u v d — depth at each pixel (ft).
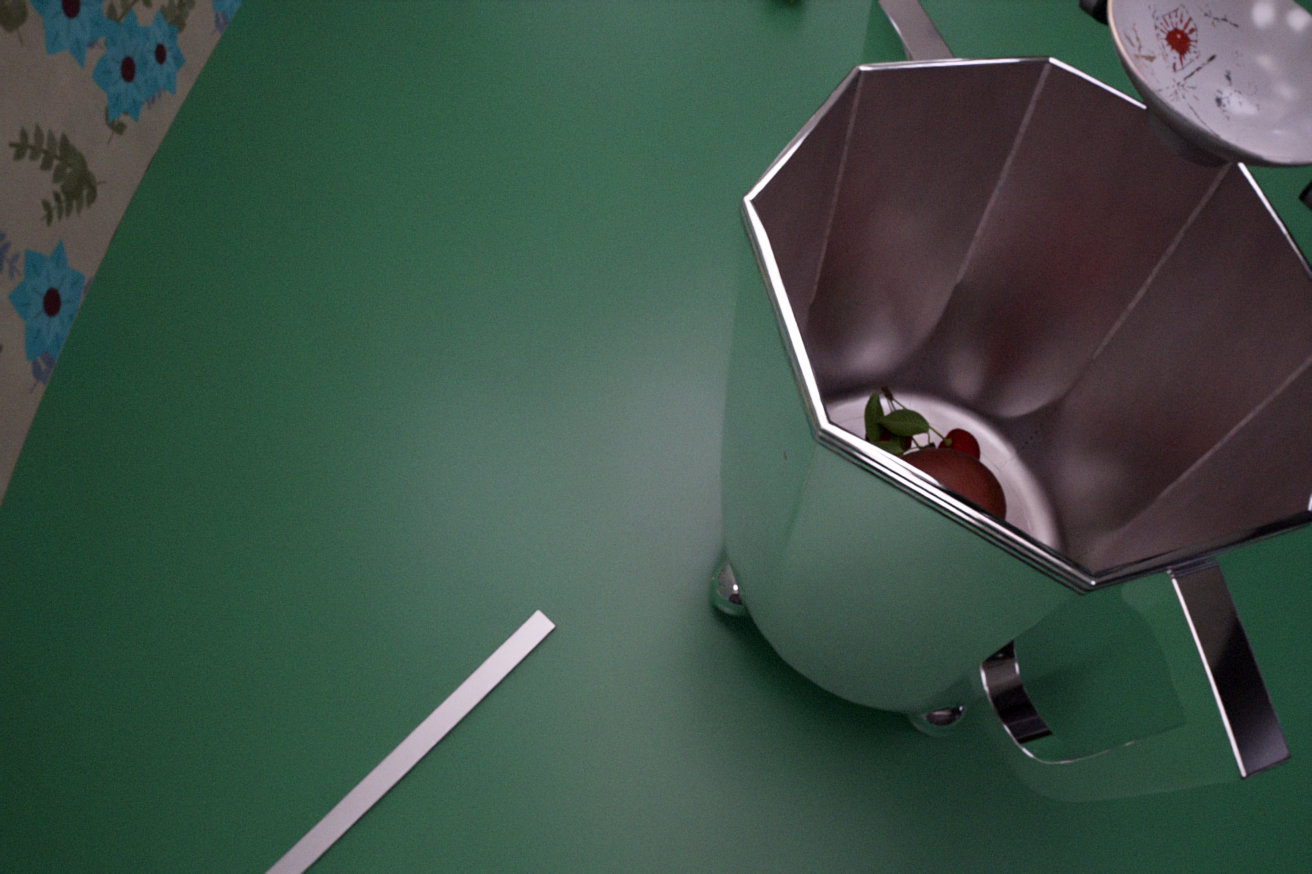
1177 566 0.719
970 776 1.454
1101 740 1.476
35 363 1.772
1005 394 1.548
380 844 1.396
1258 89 0.685
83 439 1.752
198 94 2.273
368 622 1.580
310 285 1.939
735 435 1.209
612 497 1.701
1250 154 0.596
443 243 1.993
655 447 1.752
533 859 1.392
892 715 1.507
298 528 1.664
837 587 1.032
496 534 1.664
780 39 2.350
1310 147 0.623
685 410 1.791
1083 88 1.021
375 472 1.722
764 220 0.965
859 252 1.303
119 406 1.791
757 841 1.409
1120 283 1.213
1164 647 0.761
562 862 1.391
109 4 1.838
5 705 1.473
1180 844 1.379
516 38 2.346
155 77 2.103
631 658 1.557
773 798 1.442
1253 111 0.679
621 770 1.465
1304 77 0.662
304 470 1.723
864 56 1.214
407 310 1.904
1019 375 1.490
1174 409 1.170
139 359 1.849
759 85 2.253
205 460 1.731
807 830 1.416
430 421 1.776
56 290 1.824
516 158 2.119
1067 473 1.488
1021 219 1.242
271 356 1.850
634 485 1.713
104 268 1.976
